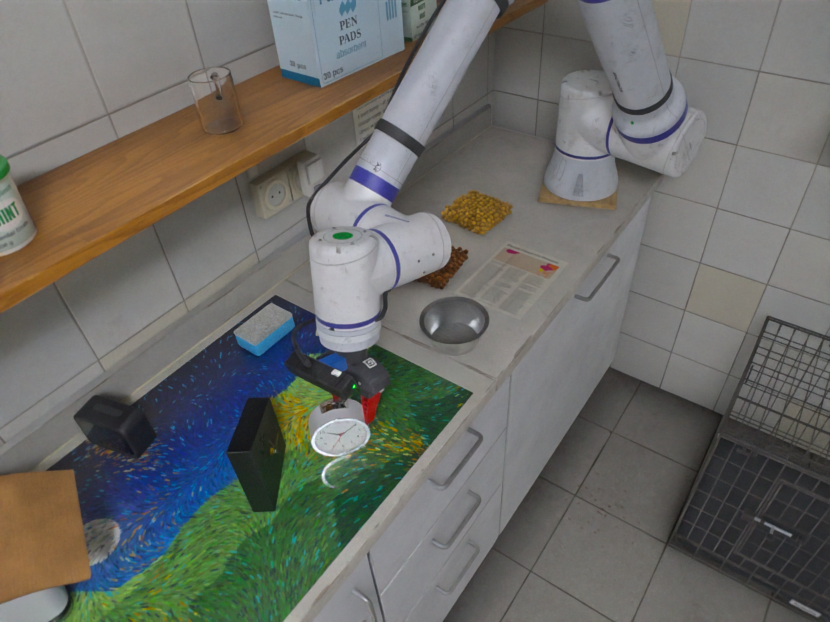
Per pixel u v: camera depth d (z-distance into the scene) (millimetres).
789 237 1658
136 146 955
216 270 1269
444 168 1782
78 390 1097
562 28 1701
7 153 857
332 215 1002
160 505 988
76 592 883
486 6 968
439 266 978
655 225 1887
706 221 1778
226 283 1305
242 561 909
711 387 2120
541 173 1733
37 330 992
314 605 859
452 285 1376
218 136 965
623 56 1090
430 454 1039
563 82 1477
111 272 1067
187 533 948
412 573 1231
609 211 1570
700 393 2165
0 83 817
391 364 1201
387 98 1521
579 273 1385
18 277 707
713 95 1565
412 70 986
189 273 1213
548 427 1765
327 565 899
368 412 980
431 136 1753
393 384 1161
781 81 1452
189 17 1011
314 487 1000
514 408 1400
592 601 1702
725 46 1482
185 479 1023
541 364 1452
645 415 2181
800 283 1714
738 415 2009
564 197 1597
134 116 997
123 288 1099
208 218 1202
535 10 1717
